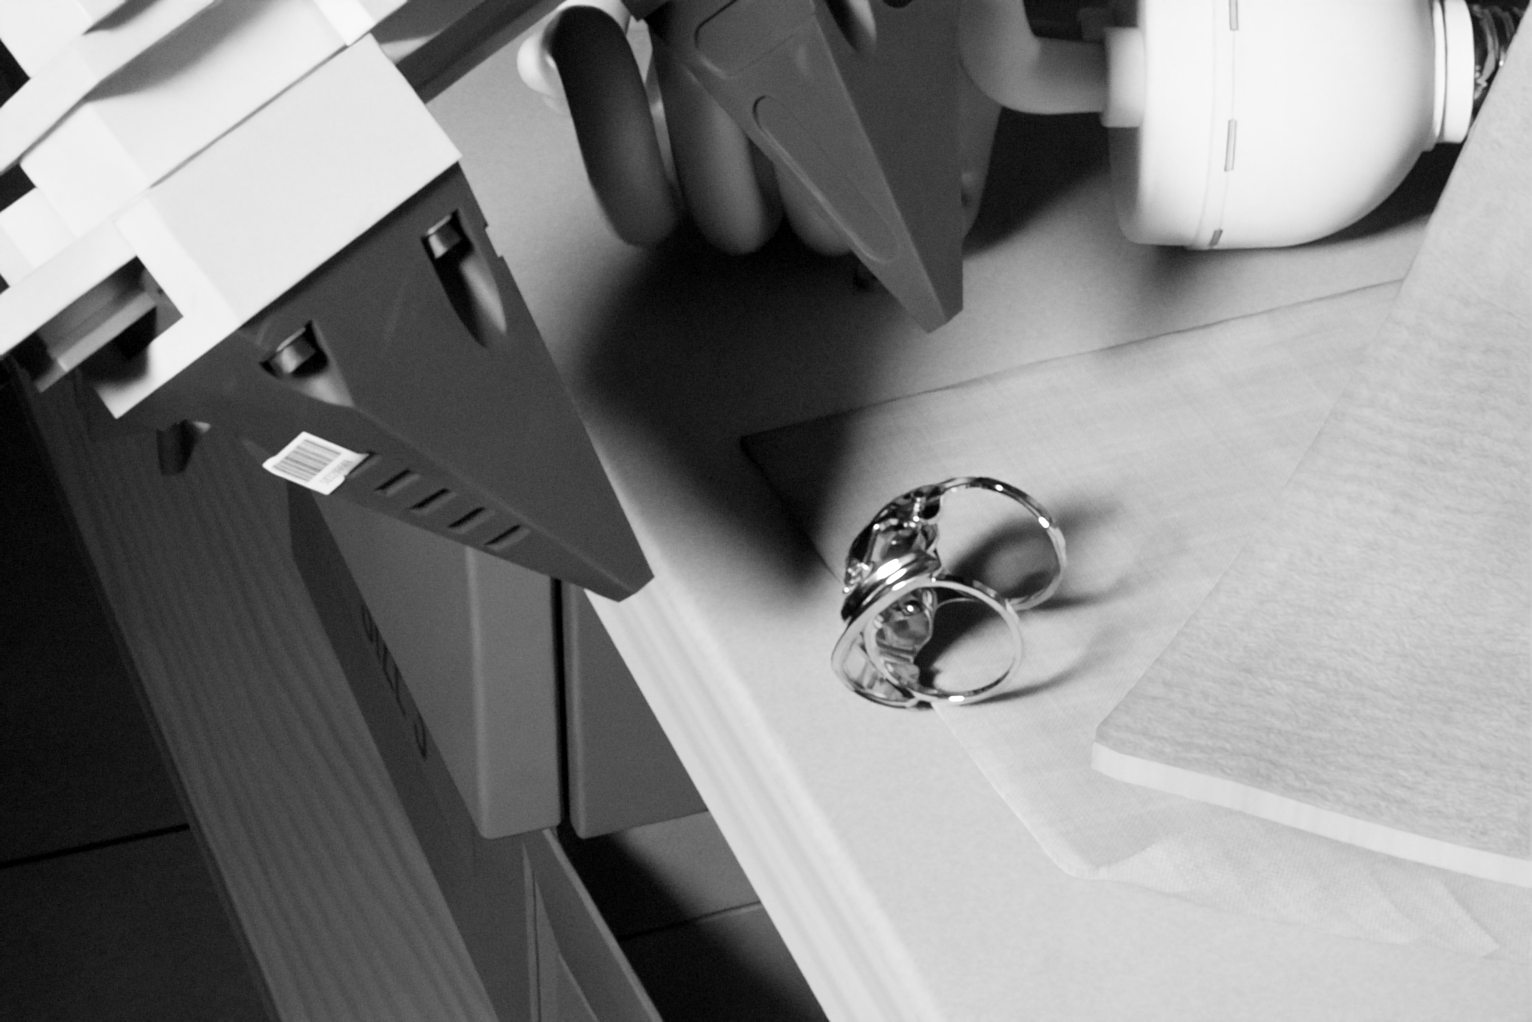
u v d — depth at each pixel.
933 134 0.635
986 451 0.680
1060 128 0.767
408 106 0.572
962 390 0.694
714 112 0.691
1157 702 0.612
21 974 1.974
